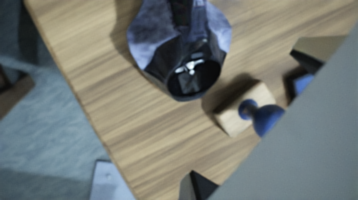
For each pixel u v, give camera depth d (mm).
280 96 348
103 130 308
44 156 1009
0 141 964
